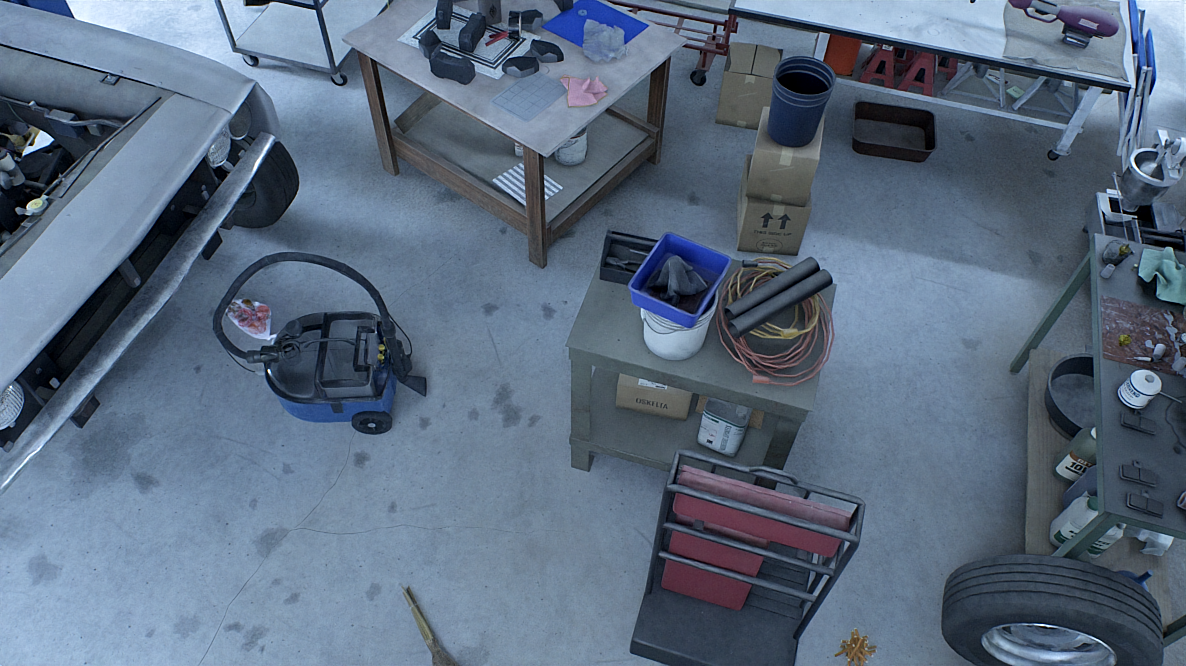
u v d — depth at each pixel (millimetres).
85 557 3436
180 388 3901
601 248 4436
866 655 3274
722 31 5526
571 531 3541
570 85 3869
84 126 3394
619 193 4668
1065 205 4682
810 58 3847
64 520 3525
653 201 4638
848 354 4081
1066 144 4755
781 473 2538
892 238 4516
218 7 4883
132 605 3329
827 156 4868
